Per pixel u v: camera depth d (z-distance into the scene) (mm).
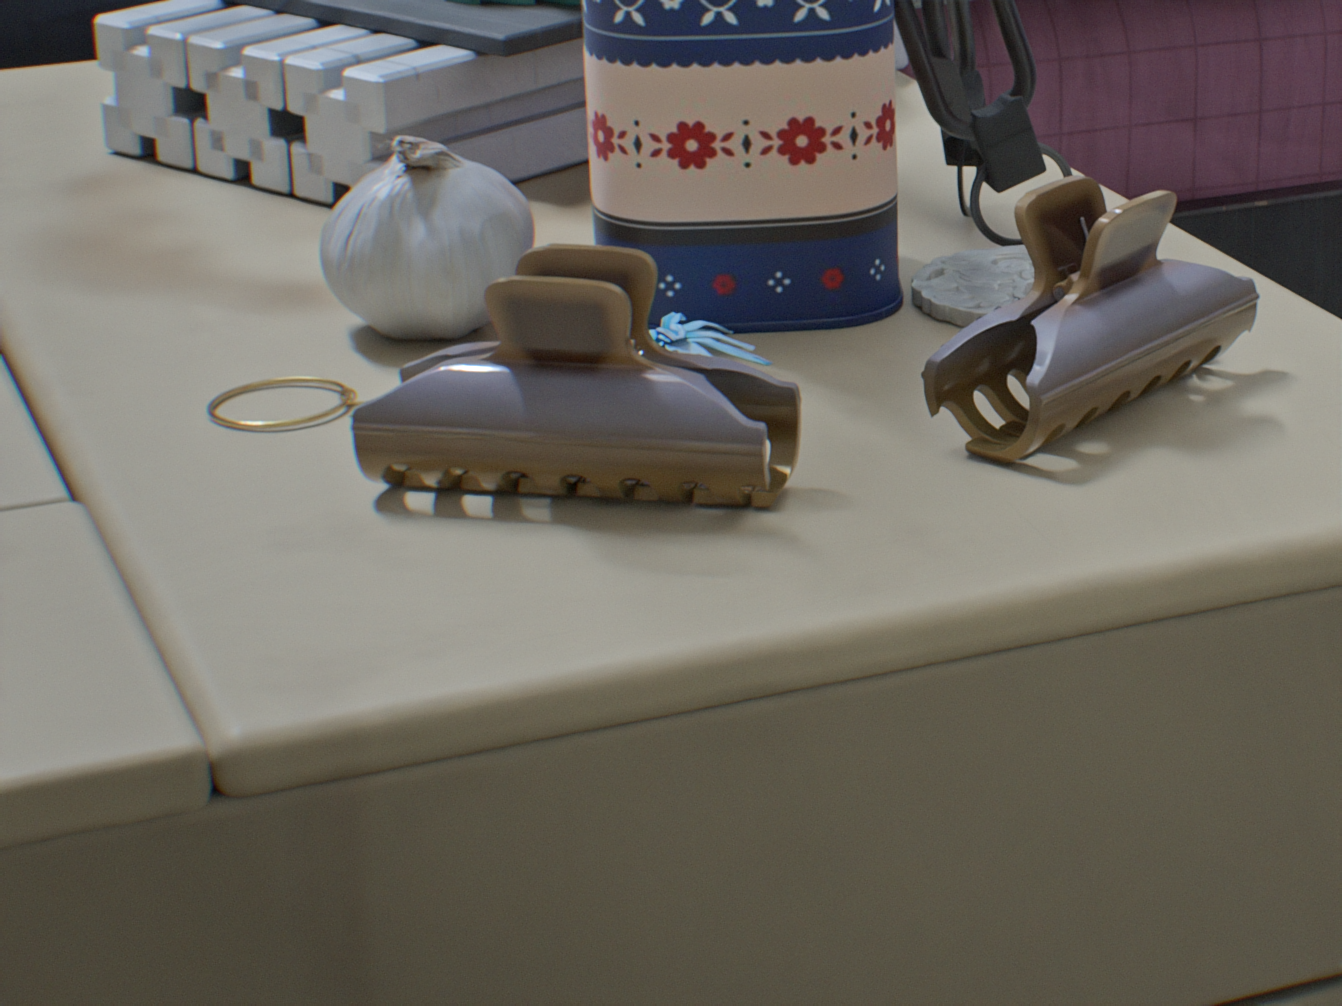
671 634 619
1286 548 663
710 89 773
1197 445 715
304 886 590
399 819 594
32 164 944
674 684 611
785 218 784
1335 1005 697
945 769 641
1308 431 723
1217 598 658
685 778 617
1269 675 667
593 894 615
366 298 771
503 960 611
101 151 958
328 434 726
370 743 588
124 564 660
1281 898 684
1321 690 674
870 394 749
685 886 623
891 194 799
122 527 675
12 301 821
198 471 704
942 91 833
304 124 917
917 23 824
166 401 748
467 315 774
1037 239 720
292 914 590
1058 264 725
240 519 677
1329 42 1528
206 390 755
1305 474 698
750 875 628
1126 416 733
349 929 596
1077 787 655
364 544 664
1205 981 681
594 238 809
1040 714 646
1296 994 695
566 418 671
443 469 680
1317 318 799
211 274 841
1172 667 657
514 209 782
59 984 575
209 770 579
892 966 647
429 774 595
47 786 565
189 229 880
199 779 576
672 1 766
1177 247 857
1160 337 727
